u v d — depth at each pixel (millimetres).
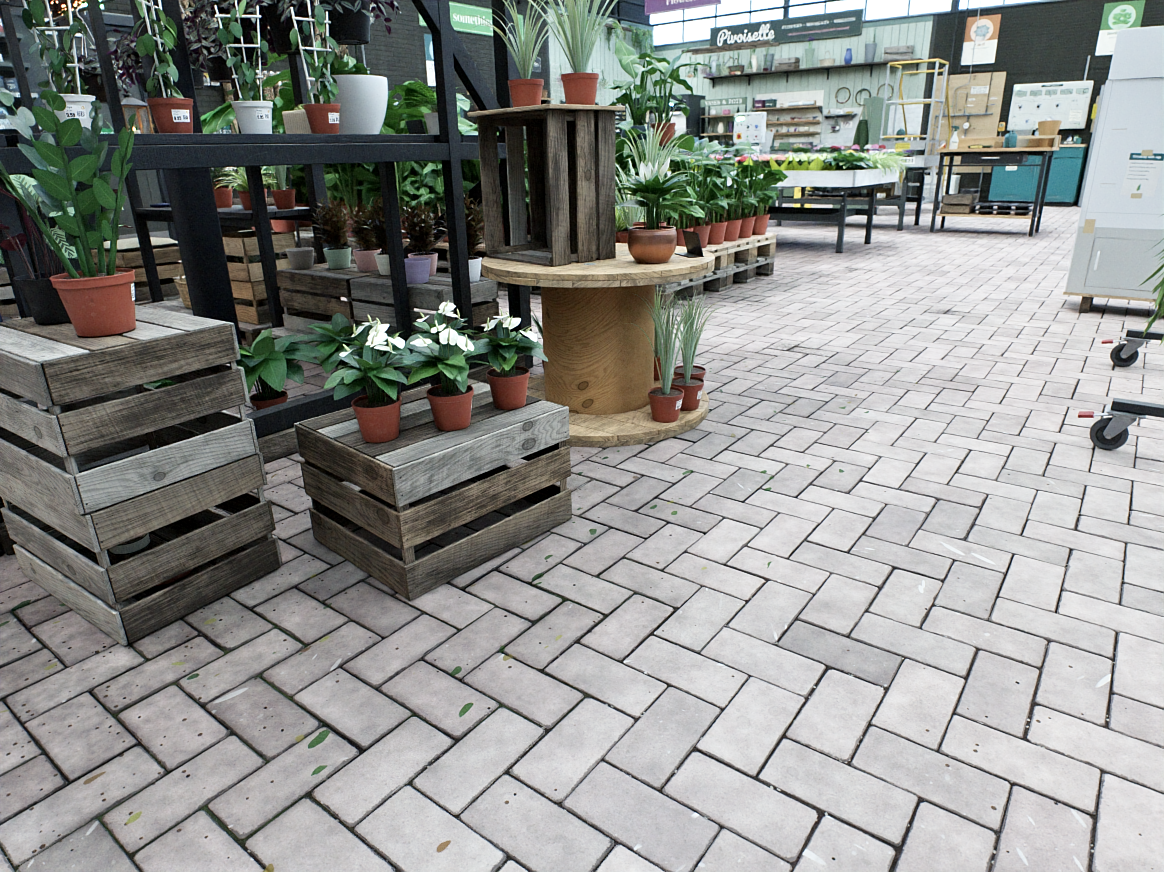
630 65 5175
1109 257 3889
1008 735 1148
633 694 1262
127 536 1374
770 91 13980
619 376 2469
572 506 1947
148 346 1343
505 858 971
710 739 1158
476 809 1043
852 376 3001
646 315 2466
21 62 4785
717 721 1195
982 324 3833
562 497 1827
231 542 1559
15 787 1091
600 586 1581
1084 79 11017
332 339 2756
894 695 1241
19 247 1570
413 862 965
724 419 2554
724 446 2318
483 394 1869
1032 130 11659
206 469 1481
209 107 8504
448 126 2605
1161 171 3650
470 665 1345
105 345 1308
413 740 1171
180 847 992
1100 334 3580
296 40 2282
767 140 14276
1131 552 1654
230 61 2143
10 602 1567
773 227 9024
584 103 2258
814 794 1054
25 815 1045
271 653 1388
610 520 1865
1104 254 3898
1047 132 7500
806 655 1348
